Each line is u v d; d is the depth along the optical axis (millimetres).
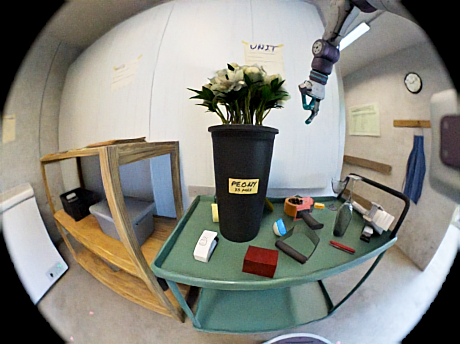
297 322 365
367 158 1530
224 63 564
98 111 625
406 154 720
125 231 276
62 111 602
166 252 297
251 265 255
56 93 449
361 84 1341
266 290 630
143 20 443
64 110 601
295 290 593
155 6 401
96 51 473
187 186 721
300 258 274
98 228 489
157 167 703
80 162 727
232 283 212
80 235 371
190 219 490
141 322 366
